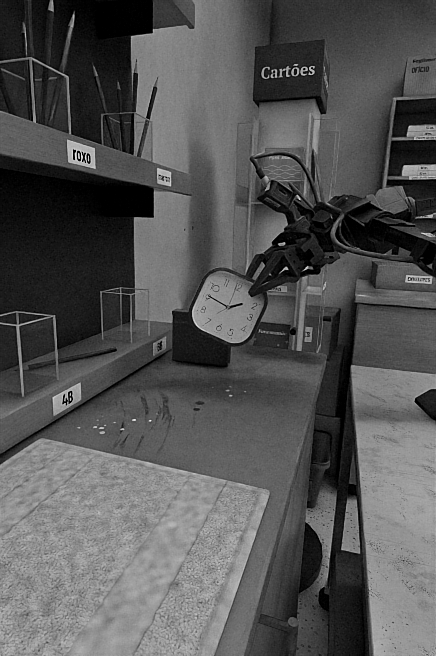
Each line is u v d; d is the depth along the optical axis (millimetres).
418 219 1998
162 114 1077
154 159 1061
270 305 1250
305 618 1261
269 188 634
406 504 556
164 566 318
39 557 323
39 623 270
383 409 852
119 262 917
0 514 369
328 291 2203
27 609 280
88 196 791
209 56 1335
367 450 690
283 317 1245
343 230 659
